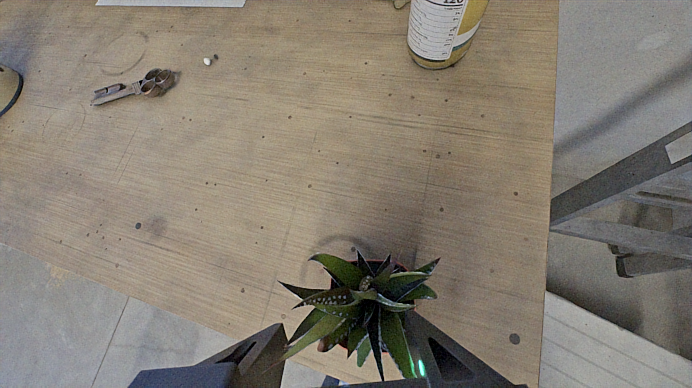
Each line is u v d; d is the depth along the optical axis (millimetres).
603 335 603
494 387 76
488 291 183
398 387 58
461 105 228
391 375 179
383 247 205
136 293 231
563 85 601
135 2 363
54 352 1197
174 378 66
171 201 253
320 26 286
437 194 210
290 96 265
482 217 198
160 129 284
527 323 174
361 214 216
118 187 271
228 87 284
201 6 334
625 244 675
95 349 1166
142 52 328
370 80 253
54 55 363
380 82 250
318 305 93
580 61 530
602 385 577
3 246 1444
